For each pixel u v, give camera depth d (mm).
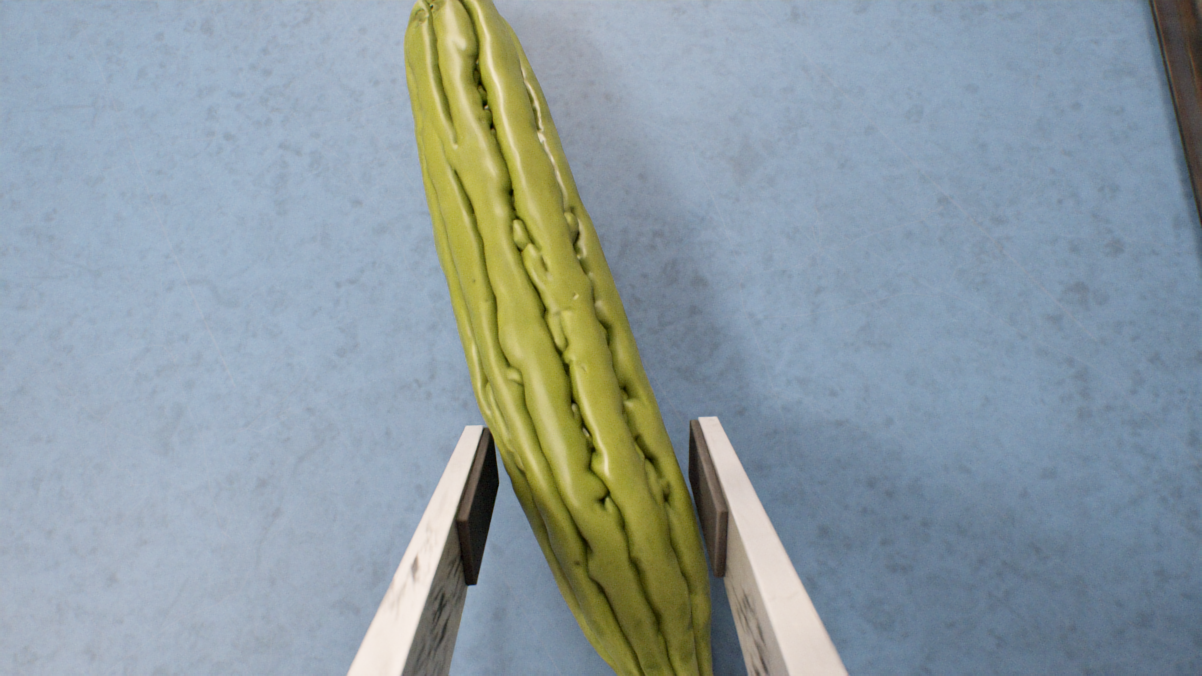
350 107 179
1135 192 153
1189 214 150
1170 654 129
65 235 178
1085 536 136
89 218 179
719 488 112
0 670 150
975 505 139
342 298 165
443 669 96
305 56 185
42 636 151
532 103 144
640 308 157
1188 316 145
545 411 116
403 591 90
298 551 151
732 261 158
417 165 173
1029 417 143
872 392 147
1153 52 161
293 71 184
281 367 162
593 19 179
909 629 135
